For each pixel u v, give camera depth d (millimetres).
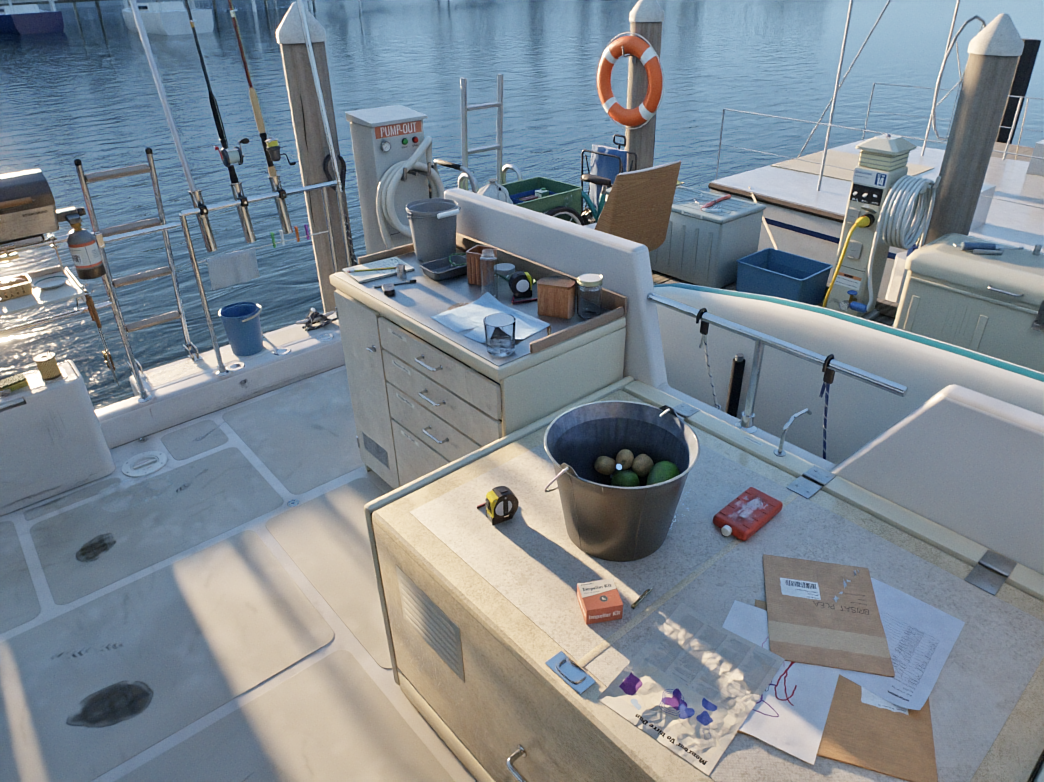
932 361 1942
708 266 4402
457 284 2335
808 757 1093
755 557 1490
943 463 1522
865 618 1333
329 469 2895
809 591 1397
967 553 1485
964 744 1106
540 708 1296
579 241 2164
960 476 1502
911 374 1990
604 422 1608
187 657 2080
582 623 1345
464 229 2611
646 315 2073
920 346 1970
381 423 2544
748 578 1438
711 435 1900
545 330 2016
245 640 2135
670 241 4564
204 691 1976
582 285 2021
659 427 1571
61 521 2625
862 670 1226
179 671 2036
